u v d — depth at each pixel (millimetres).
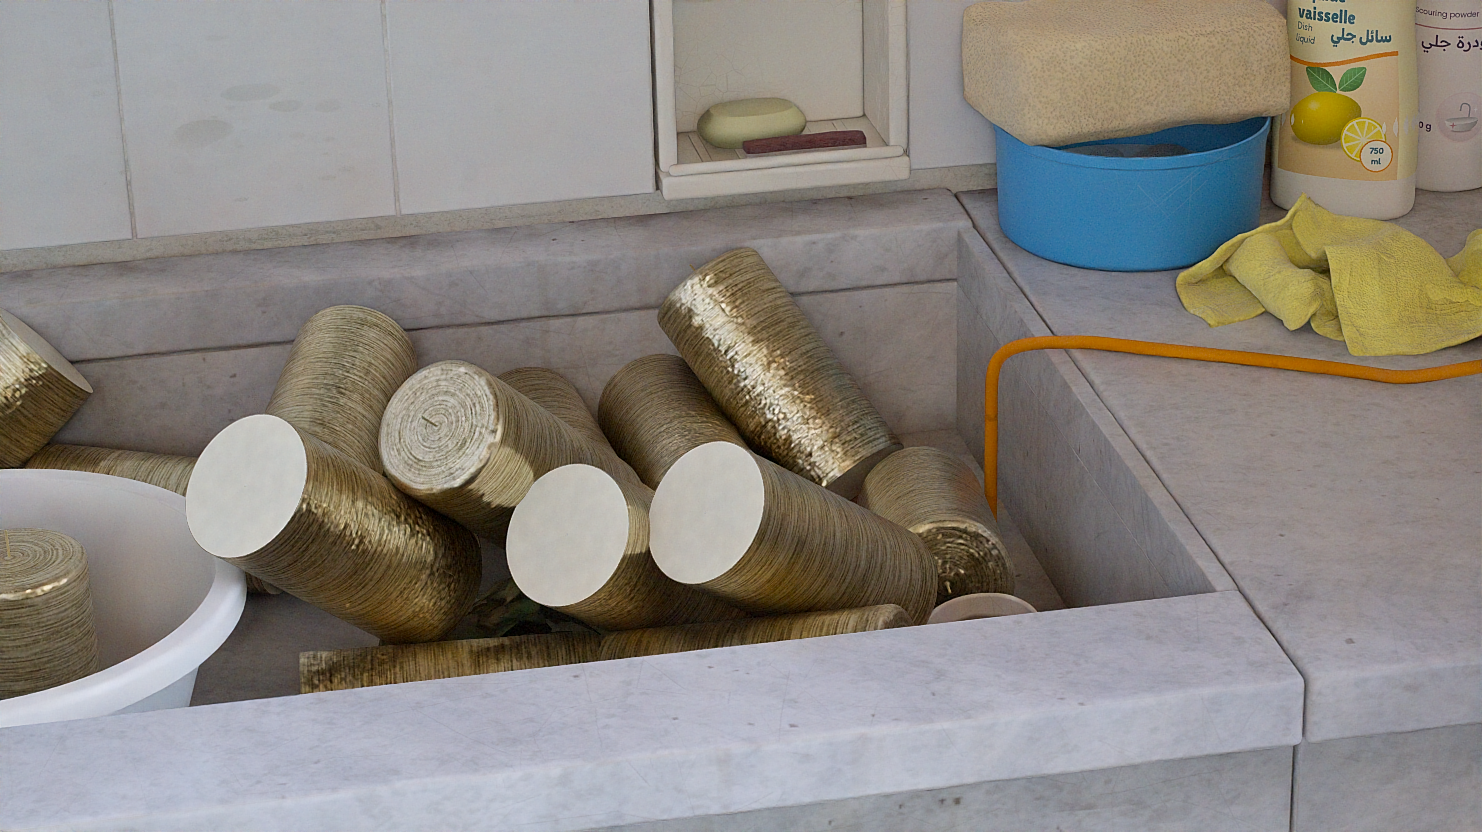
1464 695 1434
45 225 1883
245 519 1503
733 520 1532
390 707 1411
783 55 1989
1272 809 1493
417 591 1570
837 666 1435
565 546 1562
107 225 1890
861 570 1580
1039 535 1804
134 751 1381
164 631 1607
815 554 1554
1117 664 1431
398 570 1554
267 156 1892
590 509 1561
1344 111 1890
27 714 1419
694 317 1847
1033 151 1840
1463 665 1427
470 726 1394
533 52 1898
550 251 1893
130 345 1857
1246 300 1801
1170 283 1833
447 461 1556
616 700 1412
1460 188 1953
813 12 1982
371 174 1909
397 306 1879
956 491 1706
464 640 1600
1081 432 1697
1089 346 1746
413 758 1370
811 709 1400
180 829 1340
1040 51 1811
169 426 1881
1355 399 1682
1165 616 1471
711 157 1956
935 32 1940
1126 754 1412
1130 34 1825
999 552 1657
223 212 1900
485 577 1811
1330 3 1871
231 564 1541
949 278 1939
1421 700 1430
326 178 1904
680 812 1381
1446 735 1491
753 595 1549
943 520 1653
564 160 1927
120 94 1862
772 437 1831
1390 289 1753
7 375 1778
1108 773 1468
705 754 1373
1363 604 1474
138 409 1874
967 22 1873
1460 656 1428
